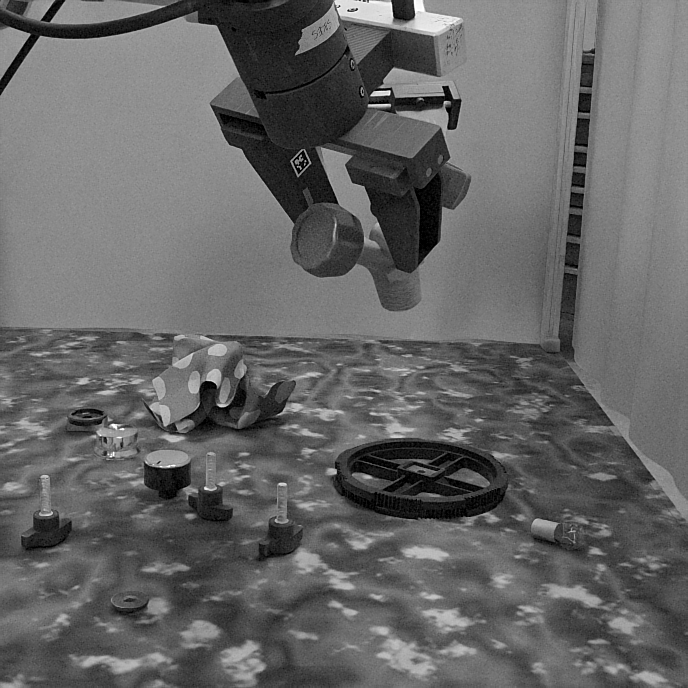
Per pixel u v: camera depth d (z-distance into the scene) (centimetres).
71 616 75.5
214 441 109.3
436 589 81.4
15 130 141.2
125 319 149.2
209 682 68.5
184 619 75.8
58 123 141.3
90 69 140.2
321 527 91.0
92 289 147.8
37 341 141.6
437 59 58.6
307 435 111.9
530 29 139.8
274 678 69.2
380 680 69.4
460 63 60.0
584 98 384.0
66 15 138.0
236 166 142.8
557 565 85.8
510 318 149.2
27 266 145.9
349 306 150.0
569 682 69.9
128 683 68.0
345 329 150.8
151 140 142.8
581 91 381.3
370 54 59.4
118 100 141.5
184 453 96.2
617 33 127.3
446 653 72.8
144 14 51.2
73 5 137.9
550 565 85.8
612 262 129.4
